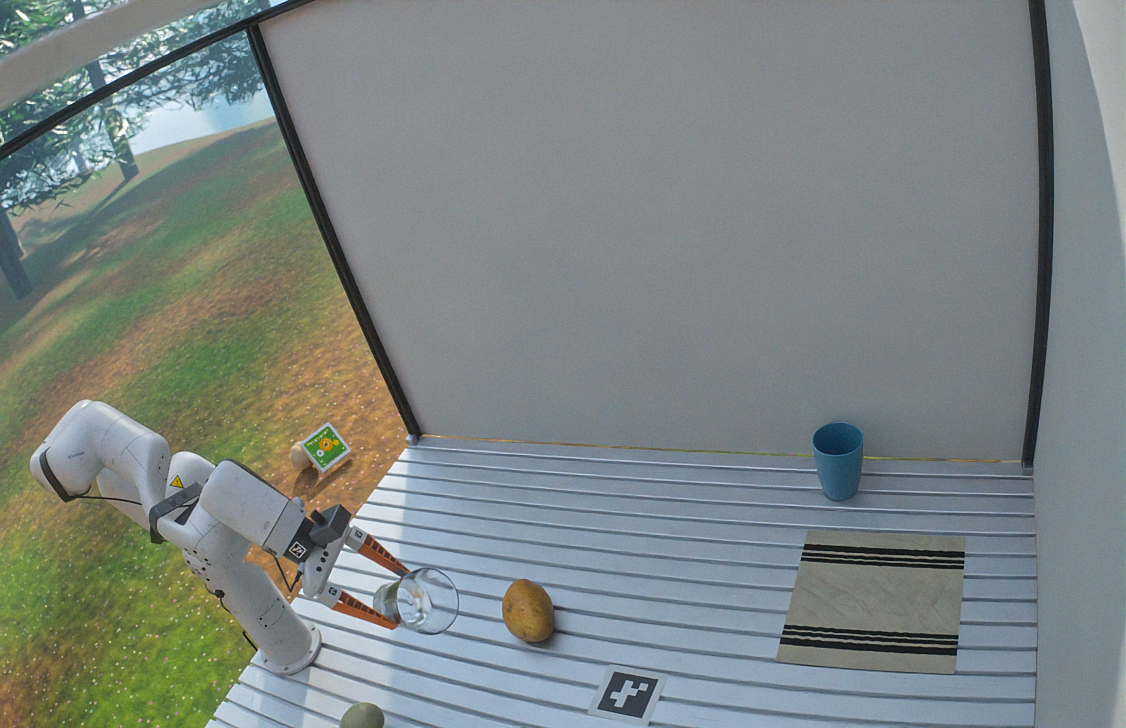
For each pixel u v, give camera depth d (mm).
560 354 1455
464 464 1617
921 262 1095
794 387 1316
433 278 1450
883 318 1176
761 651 1078
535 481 1520
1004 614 998
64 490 943
